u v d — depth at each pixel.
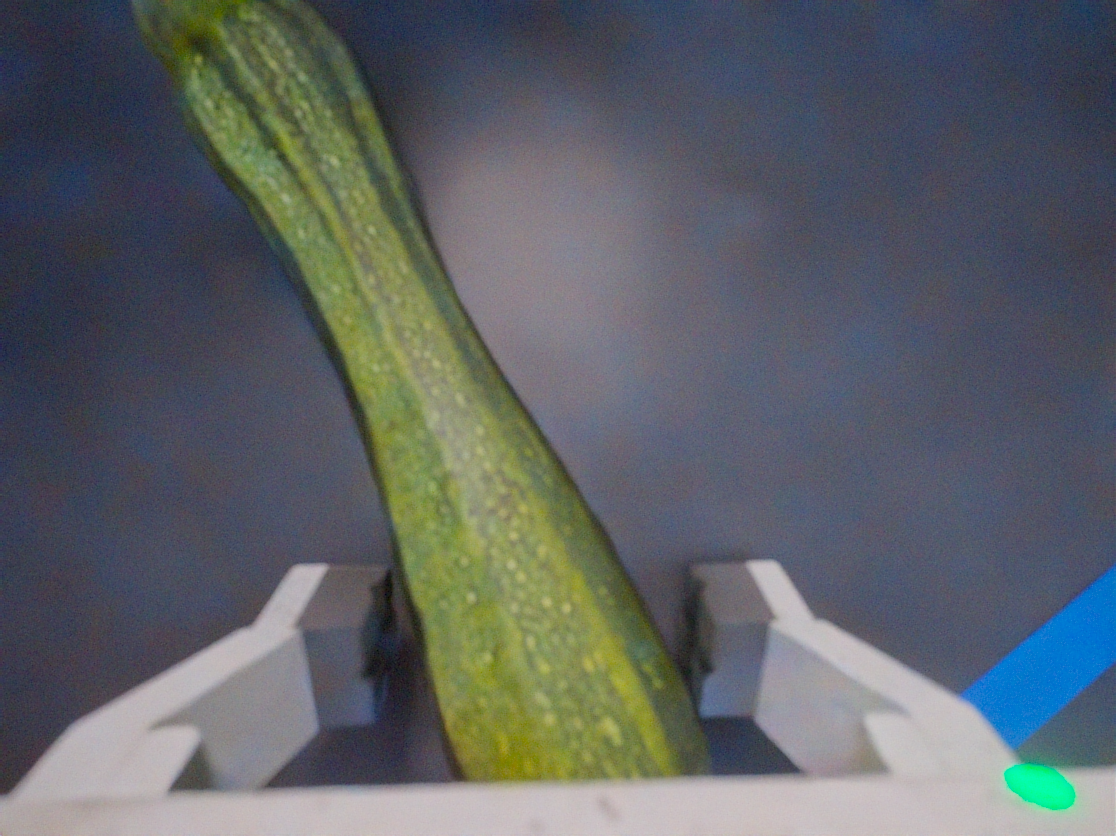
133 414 0.120
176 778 0.059
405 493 0.091
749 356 0.126
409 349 0.096
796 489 0.123
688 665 0.100
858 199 0.132
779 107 0.134
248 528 0.118
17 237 0.124
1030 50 0.138
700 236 0.129
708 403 0.125
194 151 0.128
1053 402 0.127
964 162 0.134
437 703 0.087
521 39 0.134
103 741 0.062
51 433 0.119
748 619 0.085
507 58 0.133
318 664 0.084
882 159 0.133
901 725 0.066
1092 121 0.136
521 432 0.096
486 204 0.129
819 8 0.138
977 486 0.124
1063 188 0.134
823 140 0.133
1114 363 0.129
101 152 0.127
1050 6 0.140
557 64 0.134
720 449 0.123
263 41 0.095
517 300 0.126
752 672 0.088
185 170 0.127
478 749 0.082
